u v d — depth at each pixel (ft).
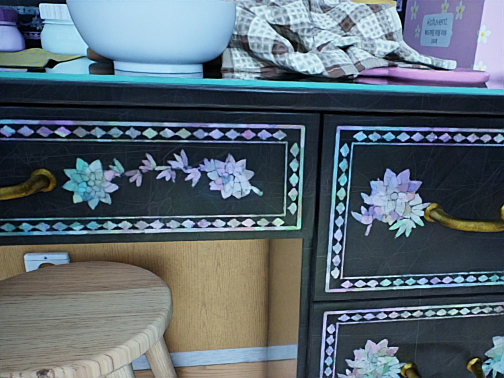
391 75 1.629
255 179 1.419
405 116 1.429
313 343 1.685
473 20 1.835
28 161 1.288
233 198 1.429
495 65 1.860
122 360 1.667
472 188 1.560
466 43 1.890
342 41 1.650
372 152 1.451
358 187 1.487
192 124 1.325
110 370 1.639
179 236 1.445
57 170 1.310
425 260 1.635
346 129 1.409
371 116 1.408
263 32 1.509
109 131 1.293
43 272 2.134
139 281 2.103
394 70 1.609
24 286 2.018
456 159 1.510
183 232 1.442
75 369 1.560
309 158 1.423
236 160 1.387
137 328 1.767
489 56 1.841
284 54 1.478
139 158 1.336
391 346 1.752
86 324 1.788
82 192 1.344
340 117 1.392
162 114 1.302
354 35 1.895
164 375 2.403
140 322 1.805
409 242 1.596
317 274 1.580
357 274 1.608
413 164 1.490
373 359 1.758
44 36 1.946
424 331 1.753
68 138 1.283
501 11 1.784
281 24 1.668
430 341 1.776
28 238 1.367
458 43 1.951
